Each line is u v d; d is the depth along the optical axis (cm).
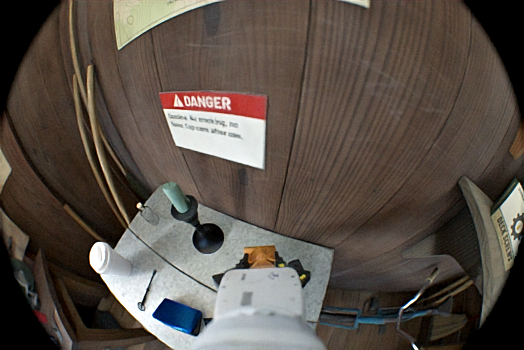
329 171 20.7
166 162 37.3
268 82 15.0
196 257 35.6
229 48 13.1
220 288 13.9
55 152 28.6
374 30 6.8
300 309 10.0
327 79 12.5
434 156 11.3
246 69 14.6
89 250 54.7
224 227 42.3
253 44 12.2
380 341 46.3
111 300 50.0
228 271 18.2
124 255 31.5
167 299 24.7
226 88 17.1
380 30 6.5
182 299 27.0
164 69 17.0
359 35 8.0
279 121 18.2
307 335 5.7
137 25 10.7
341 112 14.4
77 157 46.0
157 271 30.9
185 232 40.2
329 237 34.3
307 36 10.4
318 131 17.2
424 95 8.2
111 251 23.0
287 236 41.7
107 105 29.6
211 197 40.9
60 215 33.5
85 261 48.6
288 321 7.0
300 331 6.2
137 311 20.9
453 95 5.5
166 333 19.1
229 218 44.4
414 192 16.2
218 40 12.6
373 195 20.3
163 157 36.0
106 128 41.8
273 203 31.6
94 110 24.9
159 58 15.6
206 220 43.5
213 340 5.0
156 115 25.1
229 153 25.1
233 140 22.7
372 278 53.1
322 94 13.9
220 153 25.9
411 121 10.9
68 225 39.3
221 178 32.1
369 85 11.0
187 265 33.7
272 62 13.2
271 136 20.2
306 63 12.1
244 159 24.8
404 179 15.9
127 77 19.6
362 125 14.3
